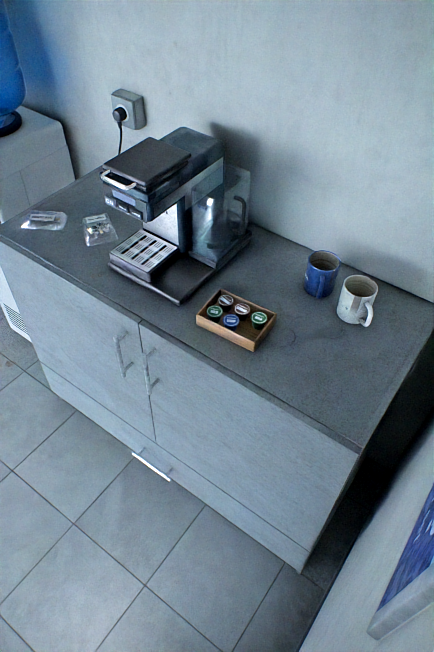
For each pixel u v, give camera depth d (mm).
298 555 1472
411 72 954
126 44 1330
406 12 898
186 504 1776
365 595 682
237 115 1255
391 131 1046
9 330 2314
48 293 1398
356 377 1082
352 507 1779
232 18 1105
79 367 1622
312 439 1027
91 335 1397
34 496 1787
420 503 645
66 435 1953
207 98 1278
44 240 1381
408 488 895
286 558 1549
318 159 1192
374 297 1131
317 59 1047
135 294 1244
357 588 825
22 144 1560
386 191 1136
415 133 1019
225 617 1540
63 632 1506
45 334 1625
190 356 1124
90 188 1557
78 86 1545
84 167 1788
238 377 1079
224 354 1119
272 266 1323
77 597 1570
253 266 1322
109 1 1277
